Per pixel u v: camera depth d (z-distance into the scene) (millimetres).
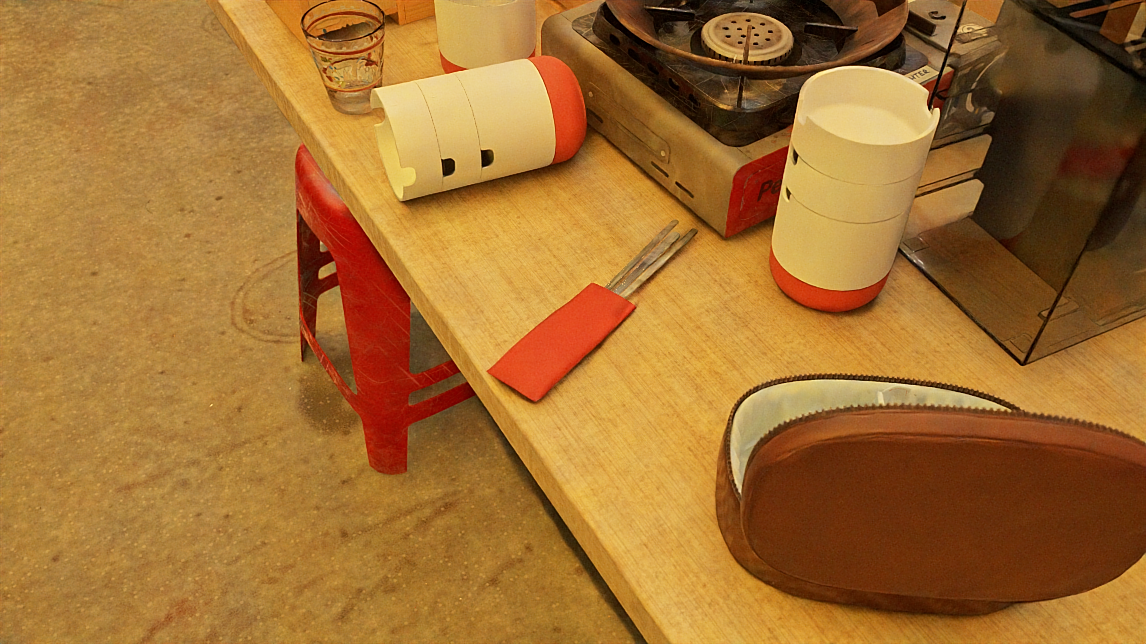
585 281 876
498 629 1468
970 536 559
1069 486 523
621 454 751
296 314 1893
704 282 877
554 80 918
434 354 1830
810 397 730
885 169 736
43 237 2029
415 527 1583
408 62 1107
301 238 1633
